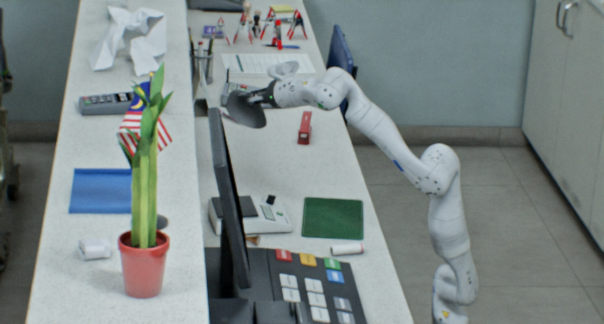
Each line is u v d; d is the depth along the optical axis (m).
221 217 3.590
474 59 6.191
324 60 6.128
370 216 3.754
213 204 3.659
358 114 3.380
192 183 3.014
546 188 5.931
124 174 3.031
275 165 4.048
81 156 3.123
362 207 3.798
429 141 6.305
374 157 6.158
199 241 2.754
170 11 4.184
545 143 5.939
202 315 2.481
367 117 3.381
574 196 5.534
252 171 3.999
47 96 6.070
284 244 3.571
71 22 5.962
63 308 2.483
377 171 6.013
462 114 6.280
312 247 3.562
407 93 6.219
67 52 6.008
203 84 4.340
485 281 5.110
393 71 6.176
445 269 3.722
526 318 4.869
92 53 3.727
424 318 4.830
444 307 3.753
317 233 3.633
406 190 5.840
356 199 3.845
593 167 5.304
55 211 2.852
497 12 6.123
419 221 5.562
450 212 3.523
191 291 2.562
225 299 3.048
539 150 6.028
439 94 6.235
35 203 5.548
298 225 3.680
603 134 5.193
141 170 2.447
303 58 4.963
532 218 5.642
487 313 4.887
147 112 2.434
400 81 6.196
